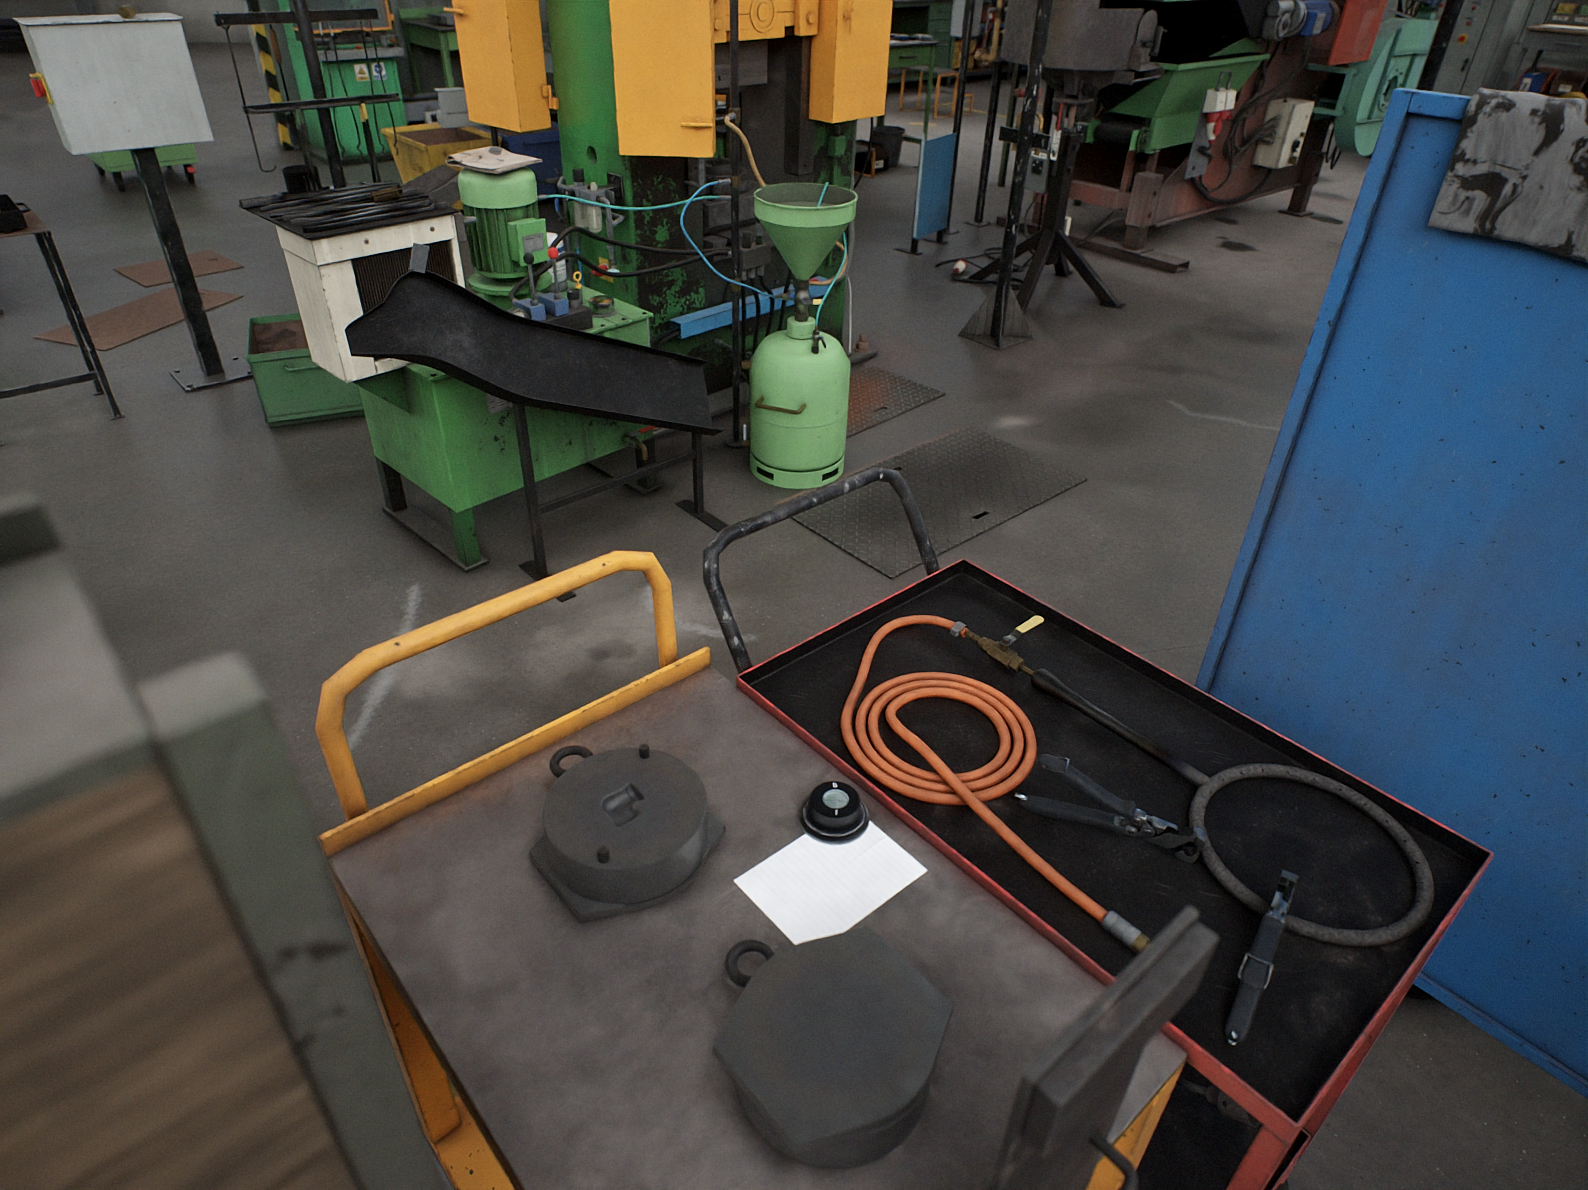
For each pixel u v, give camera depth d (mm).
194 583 2892
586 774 1127
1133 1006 568
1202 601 2936
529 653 2660
